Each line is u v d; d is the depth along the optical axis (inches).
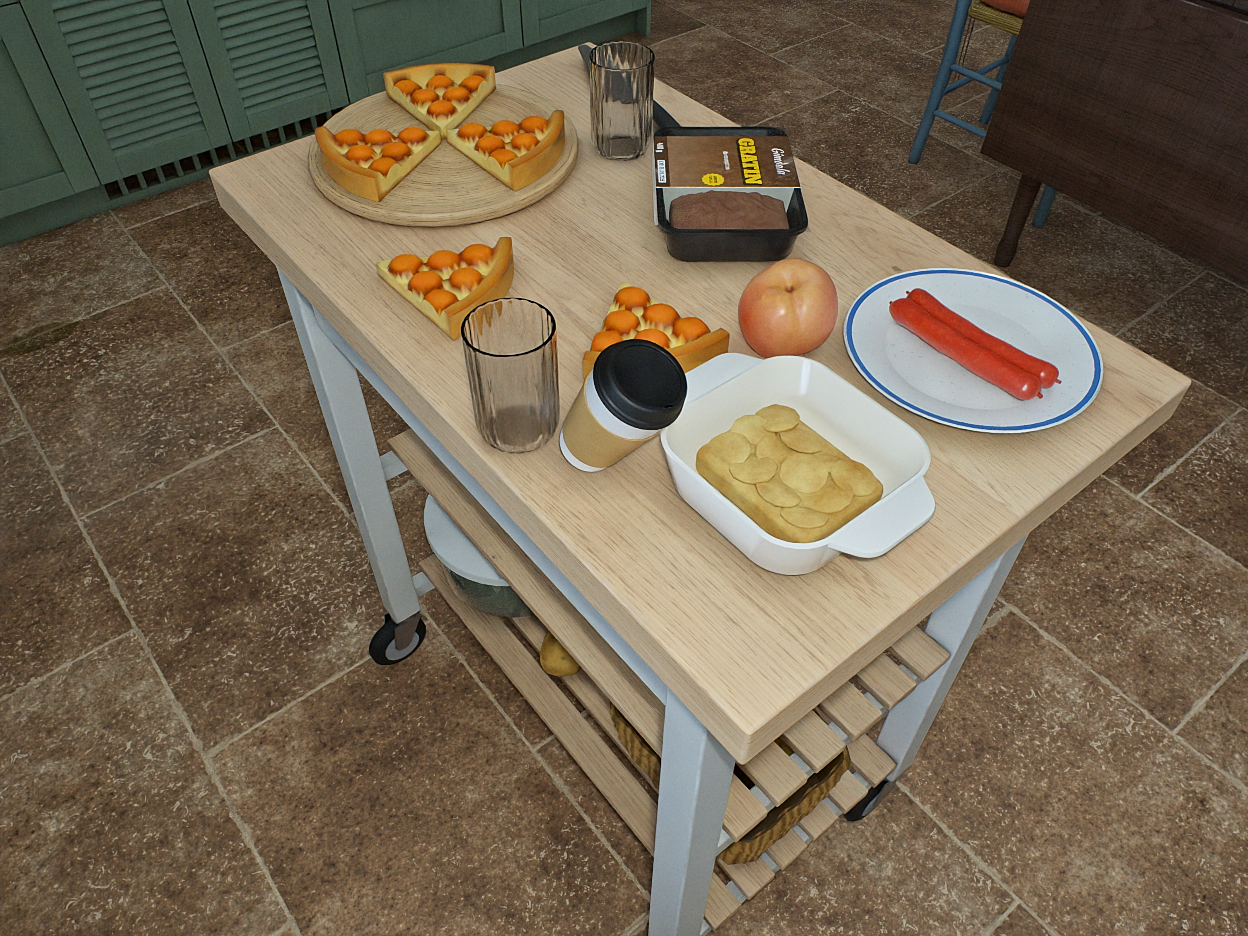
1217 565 68.44
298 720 59.95
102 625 64.67
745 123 112.11
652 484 27.24
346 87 105.36
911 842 54.89
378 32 104.15
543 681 53.87
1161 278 91.75
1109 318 87.56
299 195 37.49
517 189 36.62
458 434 28.77
